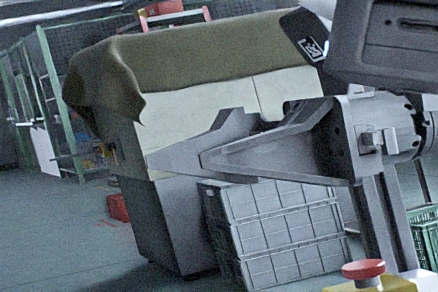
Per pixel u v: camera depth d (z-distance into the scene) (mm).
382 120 635
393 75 248
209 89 4954
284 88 5060
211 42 4917
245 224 4487
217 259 4818
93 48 5126
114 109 4756
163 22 7901
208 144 660
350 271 948
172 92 4903
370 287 953
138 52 4829
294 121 586
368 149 573
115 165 5573
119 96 4760
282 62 5025
